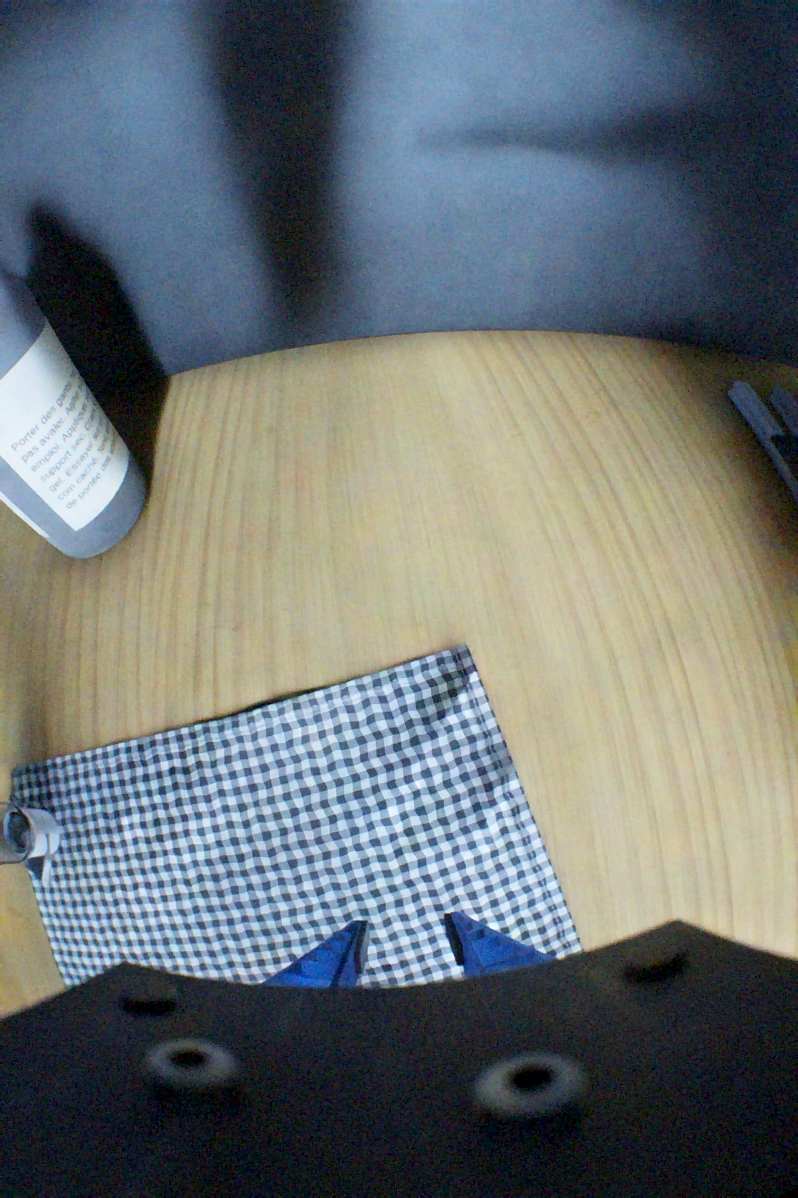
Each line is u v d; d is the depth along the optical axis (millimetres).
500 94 146
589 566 245
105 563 255
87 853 179
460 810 193
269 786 200
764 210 184
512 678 220
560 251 266
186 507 270
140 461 290
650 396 309
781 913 144
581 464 277
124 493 244
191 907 171
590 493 267
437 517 260
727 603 232
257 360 331
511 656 225
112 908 167
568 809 191
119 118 121
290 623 236
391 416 296
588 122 158
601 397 306
